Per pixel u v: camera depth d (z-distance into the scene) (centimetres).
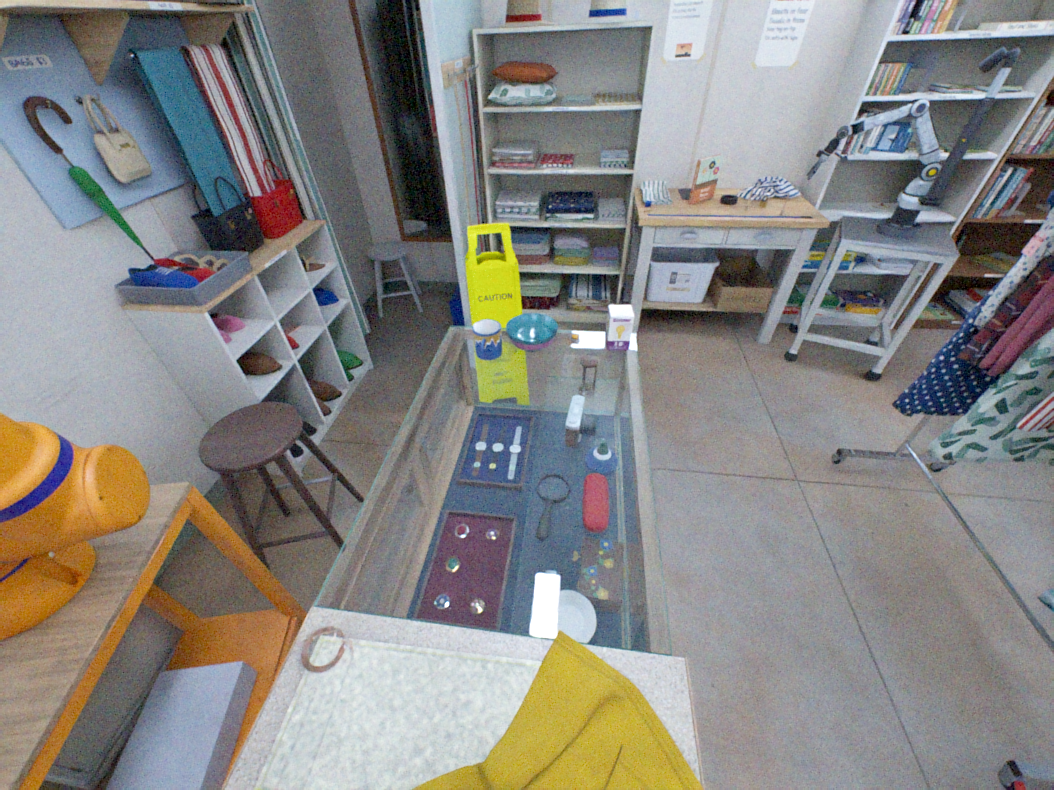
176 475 177.5
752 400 238.7
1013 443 139.1
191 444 183.6
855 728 128.5
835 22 215.6
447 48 182.3
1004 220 237.1
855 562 166.9
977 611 151.9
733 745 126.5
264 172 182.7
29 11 110.8
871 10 206.3
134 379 158.0
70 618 78.4
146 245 159.1
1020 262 120.4
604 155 239.0
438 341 294.8
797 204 243.4
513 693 60.0
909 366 256.2
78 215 135.5
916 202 197.9
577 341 125.3
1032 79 203.8
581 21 206.4
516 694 59.9
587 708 57.0
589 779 52.9
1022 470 196.7
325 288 238.1
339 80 262.2
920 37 194.4
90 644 74.9
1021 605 135.8
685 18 222.2
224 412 183.3
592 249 305.1
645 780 52.6
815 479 197.0
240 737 120.0
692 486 196.6
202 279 156.6
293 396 214.0
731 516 184.1
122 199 148.0
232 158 192.3
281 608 140.6
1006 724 127.9
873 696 134.3
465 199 224.4
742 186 269.7
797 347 255.4
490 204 261.4
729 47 227.4
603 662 62.6
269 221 189.7
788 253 273.5
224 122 166.9
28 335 126.7
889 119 189.2
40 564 77.6
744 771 122.1
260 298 176.4
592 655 63.4
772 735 127.9
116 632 79.5
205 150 160.2
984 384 152.2
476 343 117.7
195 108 155.5
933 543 171.6
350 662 63.7
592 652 63.7
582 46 234.7
